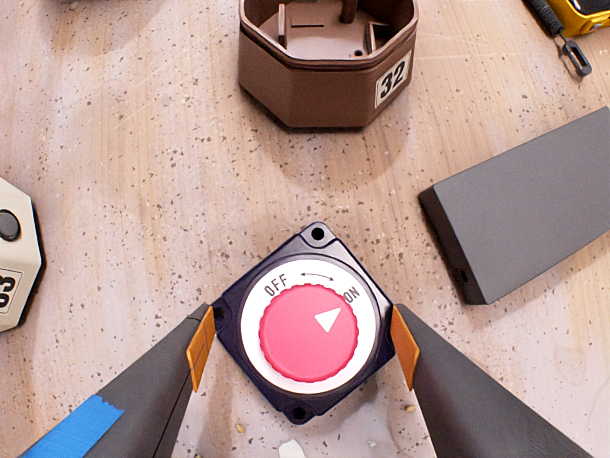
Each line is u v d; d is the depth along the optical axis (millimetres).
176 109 200
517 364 183
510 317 187
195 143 197
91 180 193
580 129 180
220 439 174
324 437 176
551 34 215
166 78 203
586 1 190
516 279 167
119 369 178
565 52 205
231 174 195
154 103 200
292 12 198
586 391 181
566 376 182
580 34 209
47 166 194
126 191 192
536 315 187
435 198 175
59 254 186
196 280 186
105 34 207
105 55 205
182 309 184
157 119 199
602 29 219
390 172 197
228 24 209
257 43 152
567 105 207
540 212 173
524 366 183
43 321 180
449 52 209
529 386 181
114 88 201
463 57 209
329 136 199
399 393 180
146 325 182
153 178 194
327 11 199
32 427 171
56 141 196
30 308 181
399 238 192
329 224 192
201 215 191
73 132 197
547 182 175
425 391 111
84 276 185
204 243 189
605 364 183
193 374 121
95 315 182
